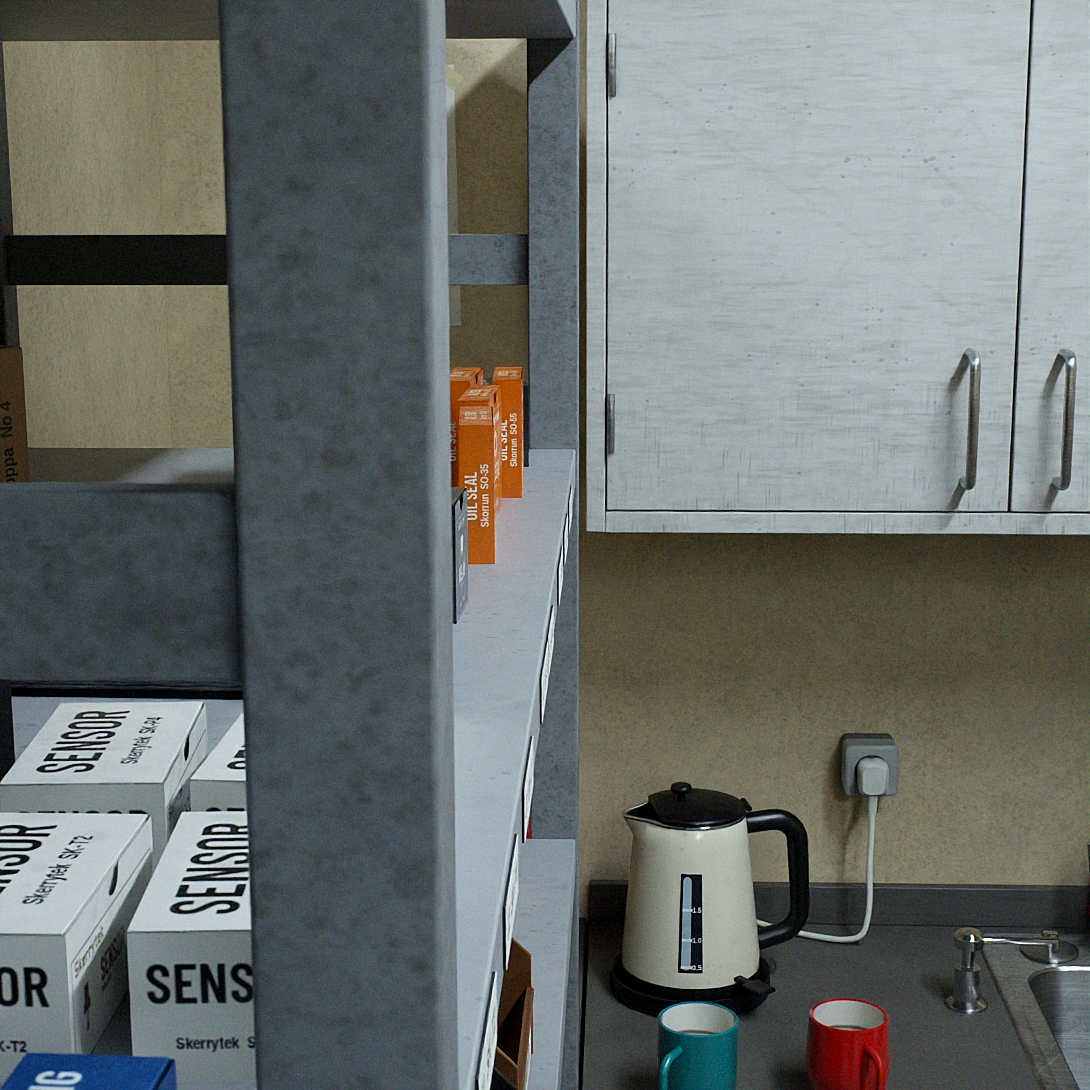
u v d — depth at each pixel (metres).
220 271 1.570
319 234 0.374
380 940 0.403
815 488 1.989
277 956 0.404
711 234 1.942
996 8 1.888
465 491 1.029
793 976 2.257
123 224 2.105
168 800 0.627
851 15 1.894
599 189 1.938
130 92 2.132
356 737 0.394
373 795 0.396
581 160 2.250
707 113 1.919
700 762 2.389
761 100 1.914
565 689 1.616
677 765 2.391
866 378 1.965
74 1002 0.508
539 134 1.526
